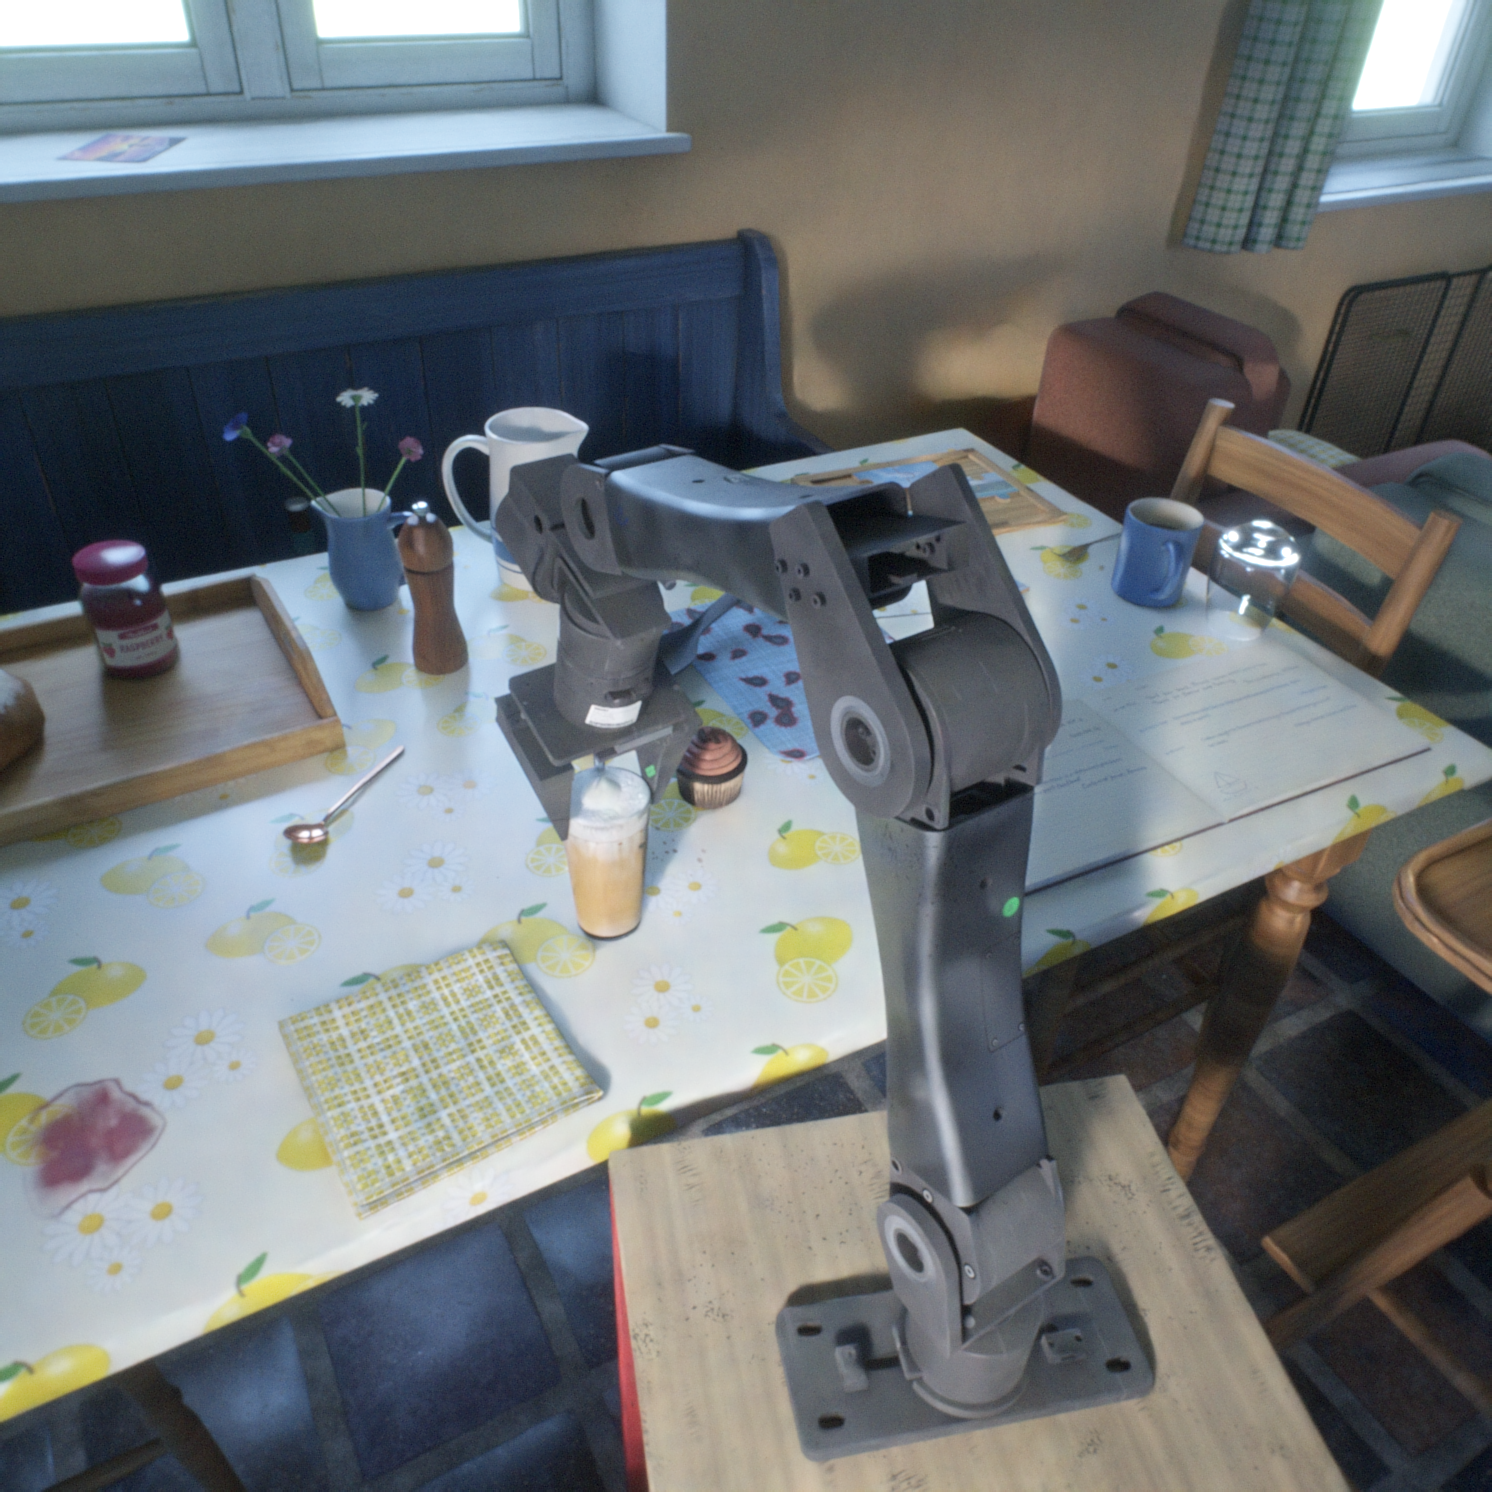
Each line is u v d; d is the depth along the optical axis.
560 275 1.757
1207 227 2.270
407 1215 0.728
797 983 0.884
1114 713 1.161
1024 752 0.483
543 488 0.726
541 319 1.779
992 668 0.465
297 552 1.625
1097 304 2.338
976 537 0.484
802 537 0.460
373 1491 1.296
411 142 1.639
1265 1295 1.509
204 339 1.576
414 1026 0.830
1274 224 2.263
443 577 1.126
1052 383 2.083
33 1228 0.711
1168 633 1.297
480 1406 1.367
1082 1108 0.779
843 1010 0.865
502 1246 1.520
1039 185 2.122
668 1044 0.836
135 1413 1.347
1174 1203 0.727
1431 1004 1.899
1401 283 2.524
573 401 1.893
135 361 1.551
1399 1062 1.806
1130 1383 0.631
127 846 0.974
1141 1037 1.825
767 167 1.862
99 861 0.959
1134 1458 0.612
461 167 1.624
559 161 1.683
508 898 0.943
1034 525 1.482
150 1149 0.755
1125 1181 0.738
